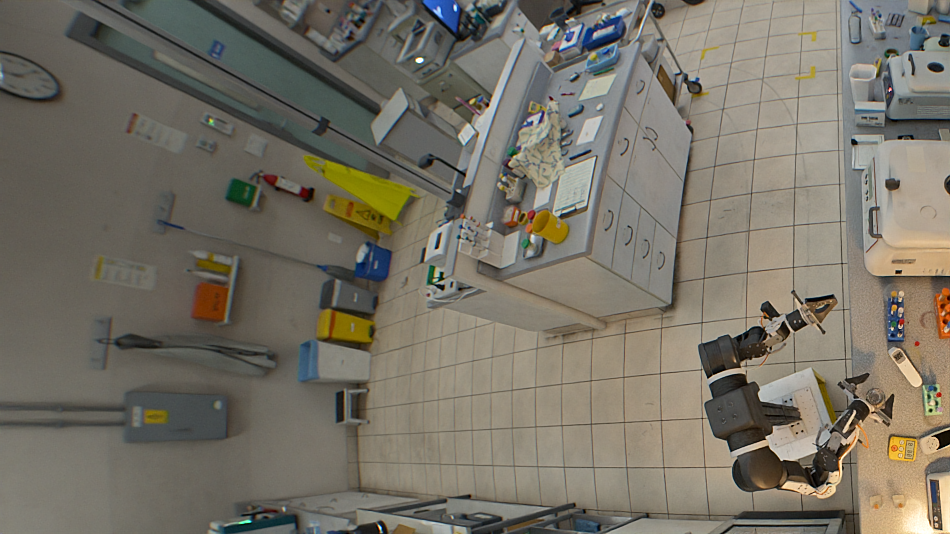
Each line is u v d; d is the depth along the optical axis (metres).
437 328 2.064
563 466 2.031
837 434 0.860
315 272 1.578
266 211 1.136
